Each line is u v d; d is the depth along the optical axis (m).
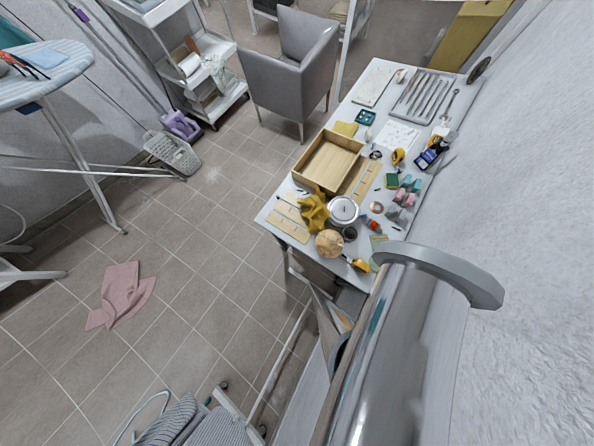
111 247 1.655
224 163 1.958
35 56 1.115
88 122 1.619
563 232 0.291
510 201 0.394
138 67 1.702
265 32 2.851
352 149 0.924
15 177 1.515
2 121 1.385
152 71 1.781
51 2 1.346
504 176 0.452
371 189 0.845
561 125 0.417
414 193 0.822
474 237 0.417
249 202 1.750
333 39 1.489
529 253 0.308
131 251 1.629
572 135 0.382
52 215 1.732
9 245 1.611
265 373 1.230
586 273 0.251
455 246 0.454
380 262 0.070
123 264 1.582
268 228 0.801
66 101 1.505
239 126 2.161
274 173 1.867
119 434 1.200
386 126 0.987
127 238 1.679
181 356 1.303
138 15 1.304
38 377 1.344
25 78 1.062
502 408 0.250
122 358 1.333
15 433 1.261
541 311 0.261
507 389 0.253
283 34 1.708
